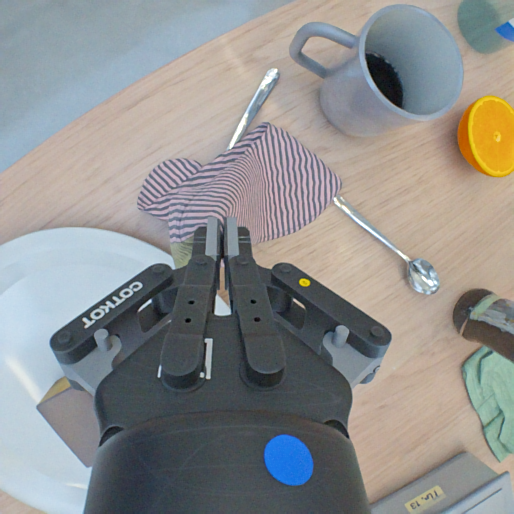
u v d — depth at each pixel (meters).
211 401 0.100
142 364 0.109
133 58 0.918
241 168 0.240
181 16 0.920
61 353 0.108
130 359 0.110
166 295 0.147
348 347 0.128
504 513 0.316
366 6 0.281
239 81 0.276
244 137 0.275
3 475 0.274
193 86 0.271
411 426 0.352
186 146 0.277
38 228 0.267
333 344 0.129
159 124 0.271
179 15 0.918
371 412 0.340
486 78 0.309
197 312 0.121
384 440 0.349
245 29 0.270
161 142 0.273
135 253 0.267
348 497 0.065
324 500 0.060
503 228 0.335
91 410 0.244
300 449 0.067
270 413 0.073
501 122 0.279
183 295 0.128
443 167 0.314
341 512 0.060
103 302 0.129
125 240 0.262
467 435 0.370
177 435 0.066
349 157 0.299
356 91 0.215
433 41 0.214
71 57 0.888
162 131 0.272
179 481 0.058
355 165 0.301
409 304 0.328
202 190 0.218
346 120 0.258
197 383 0.104
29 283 0.266
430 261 0.325
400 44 0.239
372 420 0.342
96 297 0.277
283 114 0.285
